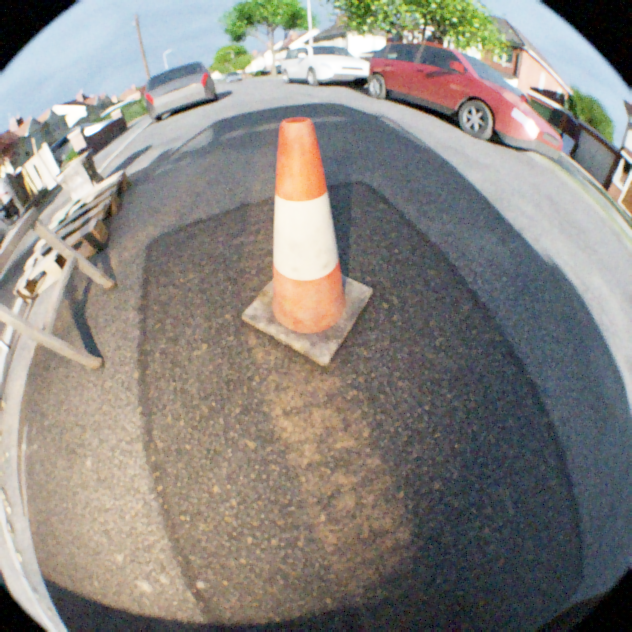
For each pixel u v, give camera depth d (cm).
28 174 176.5
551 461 41.4
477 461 46.6
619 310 66.0
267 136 163.9
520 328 64.8
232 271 80.7
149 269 85.1
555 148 151.6
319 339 62.9
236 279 78.7
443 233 88.8
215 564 36.8
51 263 82.1
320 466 49.9
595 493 28.5
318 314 59.6
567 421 46.2
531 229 95.8
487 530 36.3
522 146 160.6
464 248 84.3
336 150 137.2
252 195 107.2
